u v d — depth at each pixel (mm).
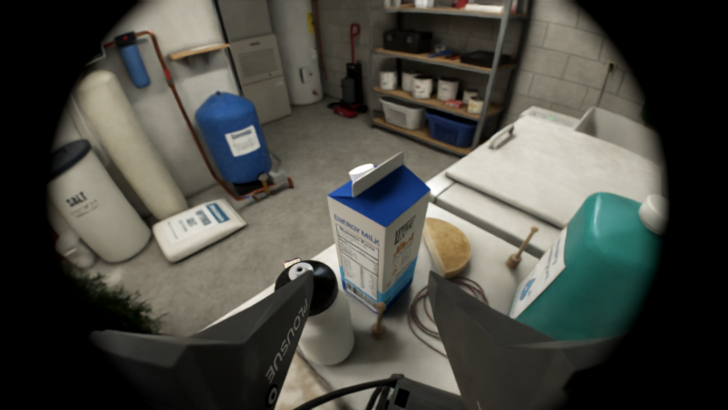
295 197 2049
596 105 1686
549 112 1774
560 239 297
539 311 297
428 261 480
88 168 1244
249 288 1439
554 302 273
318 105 3593
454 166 674
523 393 52
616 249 205
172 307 1346
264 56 2745
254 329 72
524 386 52
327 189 2112
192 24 1510
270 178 1973
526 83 1972
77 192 1206
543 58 1782
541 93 1931
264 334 76
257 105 2995
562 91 1812
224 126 1620
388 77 2487
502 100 2189
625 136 1159
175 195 1777
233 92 1938
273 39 2706
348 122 3107
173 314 1313
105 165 1424
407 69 2703
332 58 3400
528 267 458
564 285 255
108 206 1390
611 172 633
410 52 2203
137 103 1539
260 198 2056
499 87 2146
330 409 290
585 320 257
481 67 1800
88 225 1327
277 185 2181
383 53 2300
